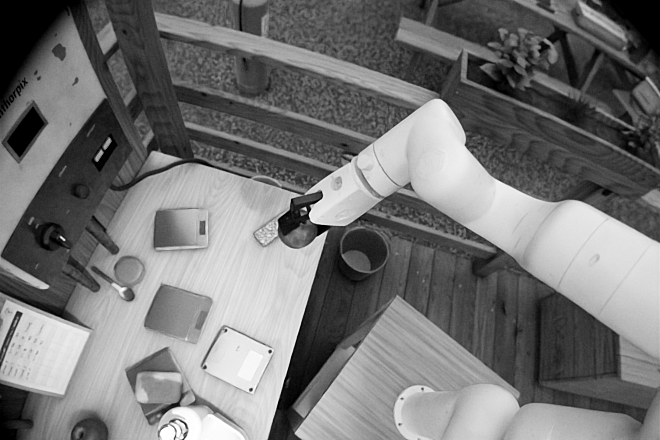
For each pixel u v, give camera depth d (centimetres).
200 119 198.0
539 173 236.8
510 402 47.8
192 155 141.4
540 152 99.7
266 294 79.6
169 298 73.2
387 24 270.0
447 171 34.8
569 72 241.8
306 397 138.9
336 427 70.7
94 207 53.8
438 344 81.9
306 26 249.2
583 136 89.7
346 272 170.5
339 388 73.8
